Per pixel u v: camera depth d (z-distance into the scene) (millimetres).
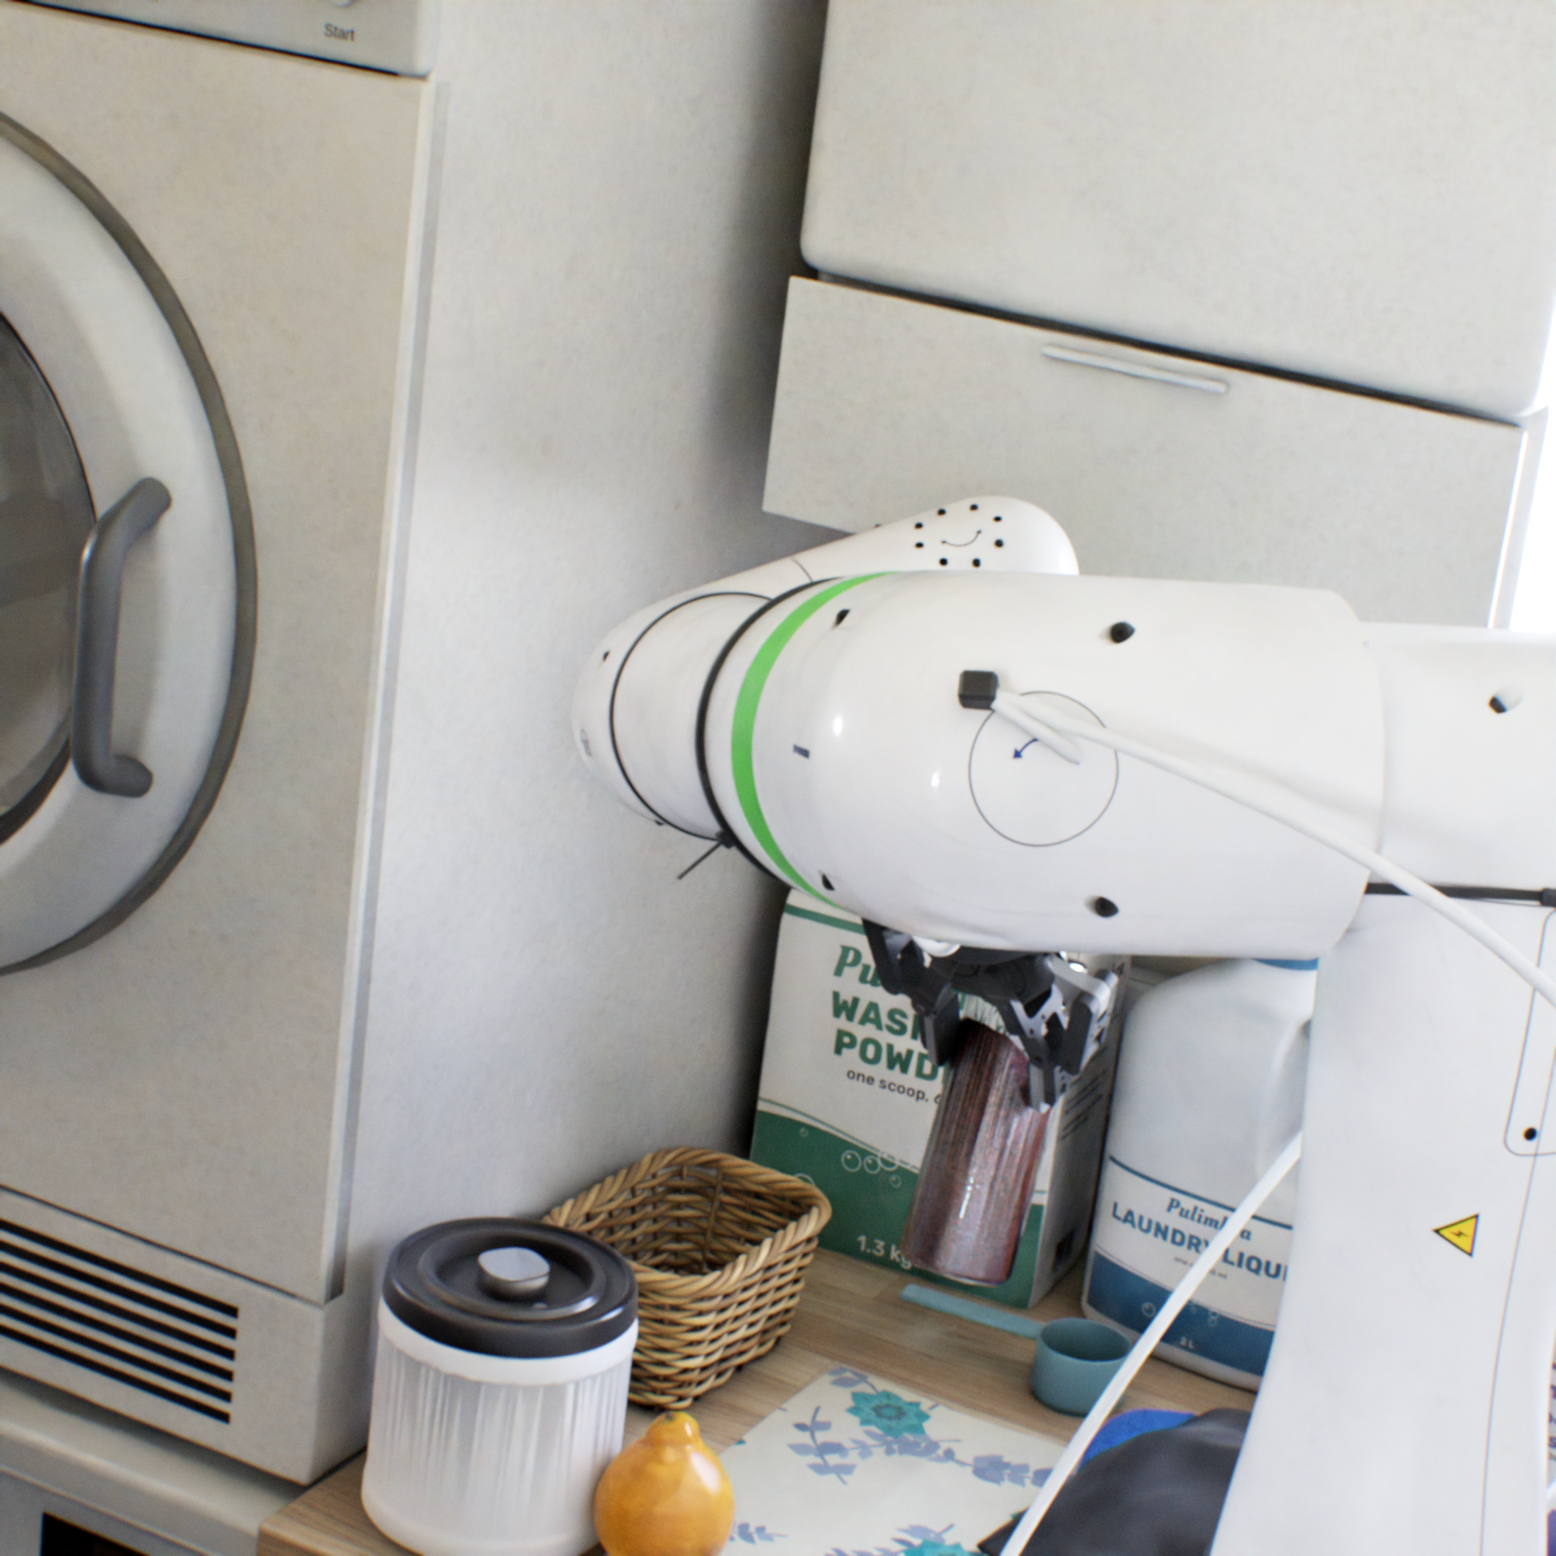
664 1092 2085
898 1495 1875
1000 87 1782
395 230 1625
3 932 1775
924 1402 1980
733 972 2129
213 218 1671
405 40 1596
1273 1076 1988
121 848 1737
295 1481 1826
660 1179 2039
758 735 1219
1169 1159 2030
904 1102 2103
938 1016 1821
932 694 1116
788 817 1192
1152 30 1738
